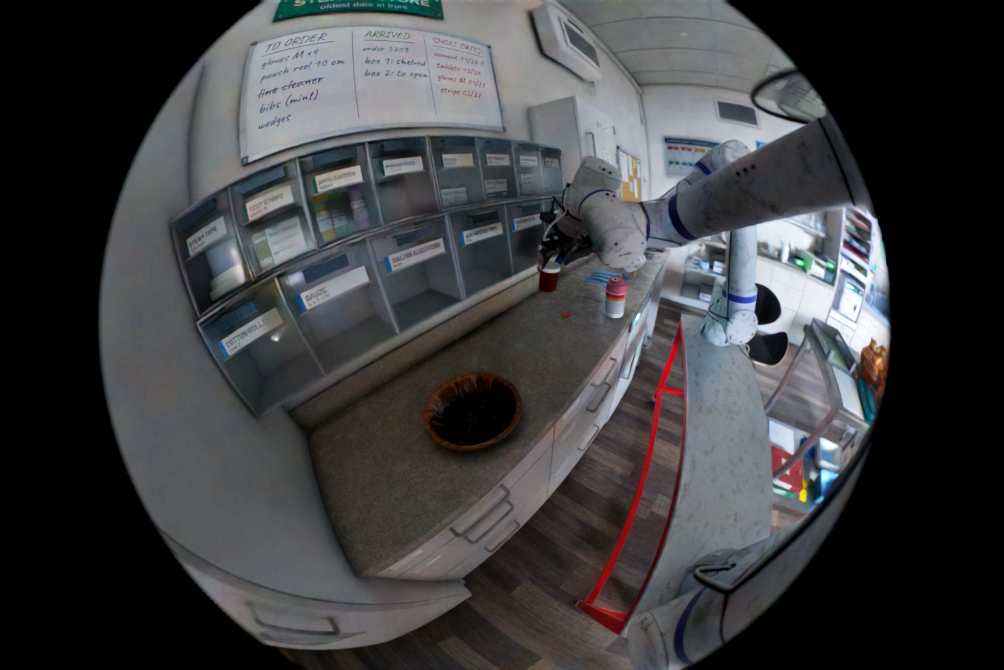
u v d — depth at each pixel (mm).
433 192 497
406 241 447
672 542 274
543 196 802
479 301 931
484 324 950
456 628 424
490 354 775
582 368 652
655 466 1026
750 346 944
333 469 431
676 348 1119
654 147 2140
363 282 429
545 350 751
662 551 268
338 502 355
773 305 884
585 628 352
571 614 445
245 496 139
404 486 405
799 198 73
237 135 195
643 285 1067
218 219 190
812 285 873
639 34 673
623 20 555
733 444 408
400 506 363
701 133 1542
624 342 937
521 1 426
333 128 372
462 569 576
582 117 677
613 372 946
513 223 676
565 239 576
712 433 473
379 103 417
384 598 208
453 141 455
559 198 804
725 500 290
